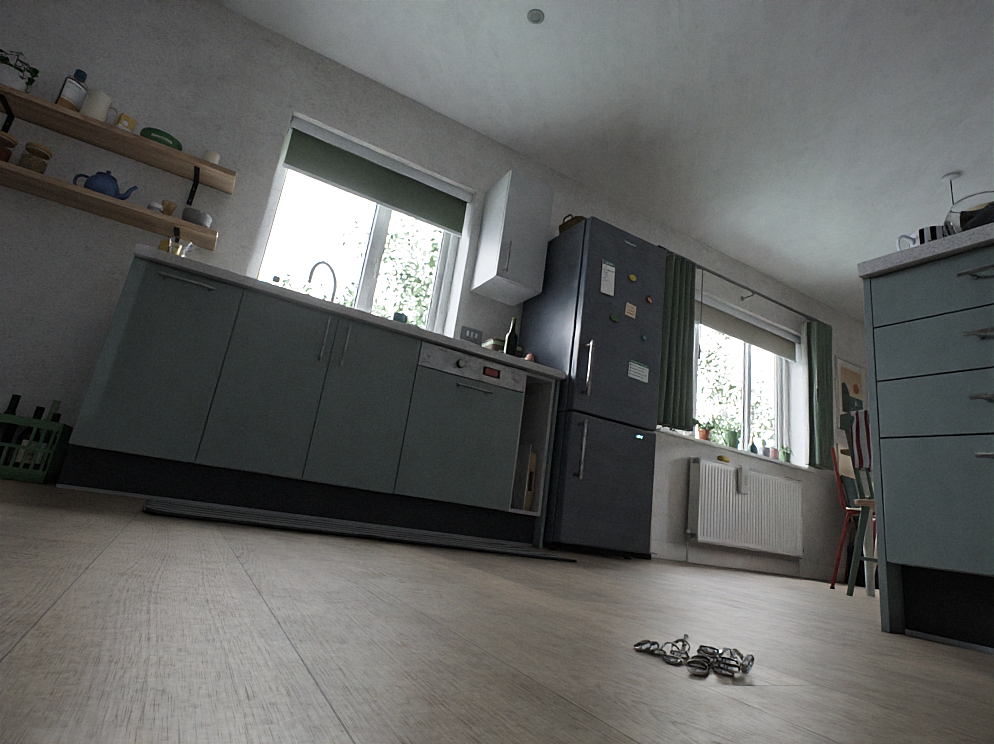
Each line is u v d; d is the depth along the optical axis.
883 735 0.441
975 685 0.726
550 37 2.902
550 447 2.841
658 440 4.007
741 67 2.911
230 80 2.958
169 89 2.799
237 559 0.863
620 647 0.630
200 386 2.110
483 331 3.449
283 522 1.744
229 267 2.787
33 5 2.572
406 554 1.360
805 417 4.759
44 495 1.498
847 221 4.073
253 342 2.231
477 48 3.040
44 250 2.426
